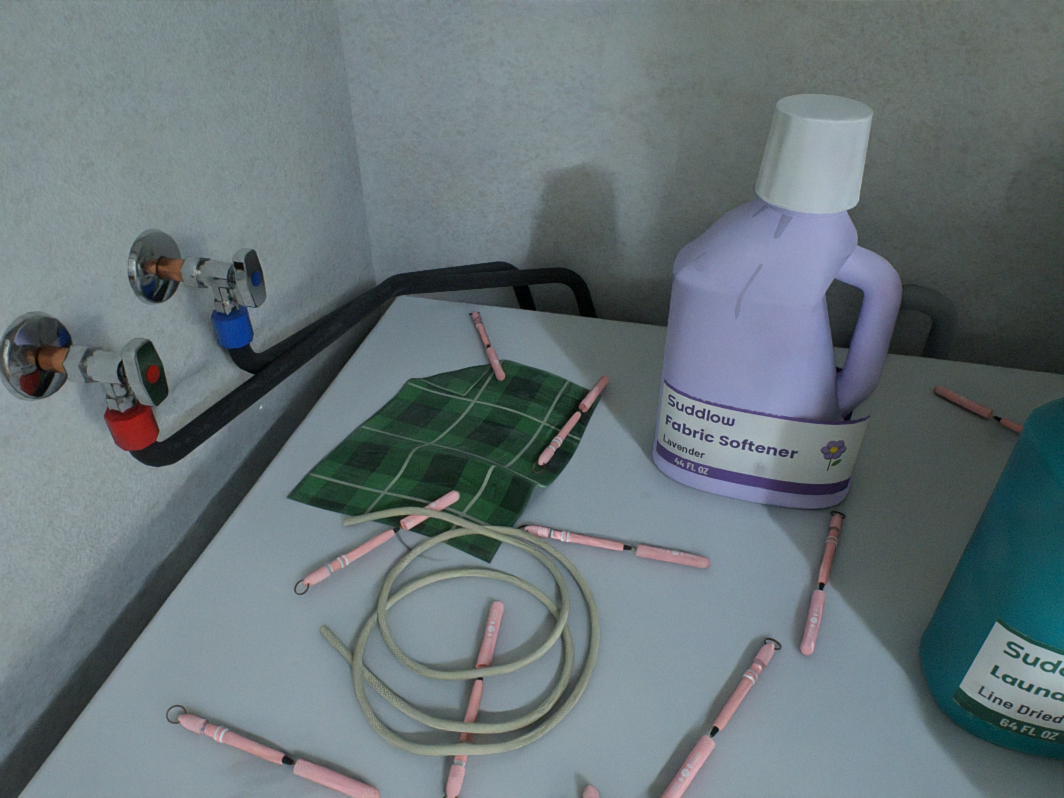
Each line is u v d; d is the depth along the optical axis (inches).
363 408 26.63
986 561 15.55
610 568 20.92
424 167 33.46
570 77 29.78
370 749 16.91
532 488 22.55
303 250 30.47
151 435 19.29
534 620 19.60
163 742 17.06
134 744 17.02
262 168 26.93
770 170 18.13
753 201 19.56
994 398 26.76
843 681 18.12
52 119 18.15
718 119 29.39
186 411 24.69
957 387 27.29
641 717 17.46
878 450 24.65
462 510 22.64
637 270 33.93
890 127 28.11
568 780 16.33
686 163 30.67
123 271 21.13
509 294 36.23
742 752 16.78
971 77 26.54
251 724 17.39
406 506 22.81
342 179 32.81
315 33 29.03
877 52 26.79
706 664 18.53
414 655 18.81
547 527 21.69
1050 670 14.98
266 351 24.67
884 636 19.10
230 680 18.29
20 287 17.96
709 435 21.90
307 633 19.34
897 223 30.07
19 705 19.59
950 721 17.28
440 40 30.12
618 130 30.55
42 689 20.29
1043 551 13.97
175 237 23.02
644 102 29.68
